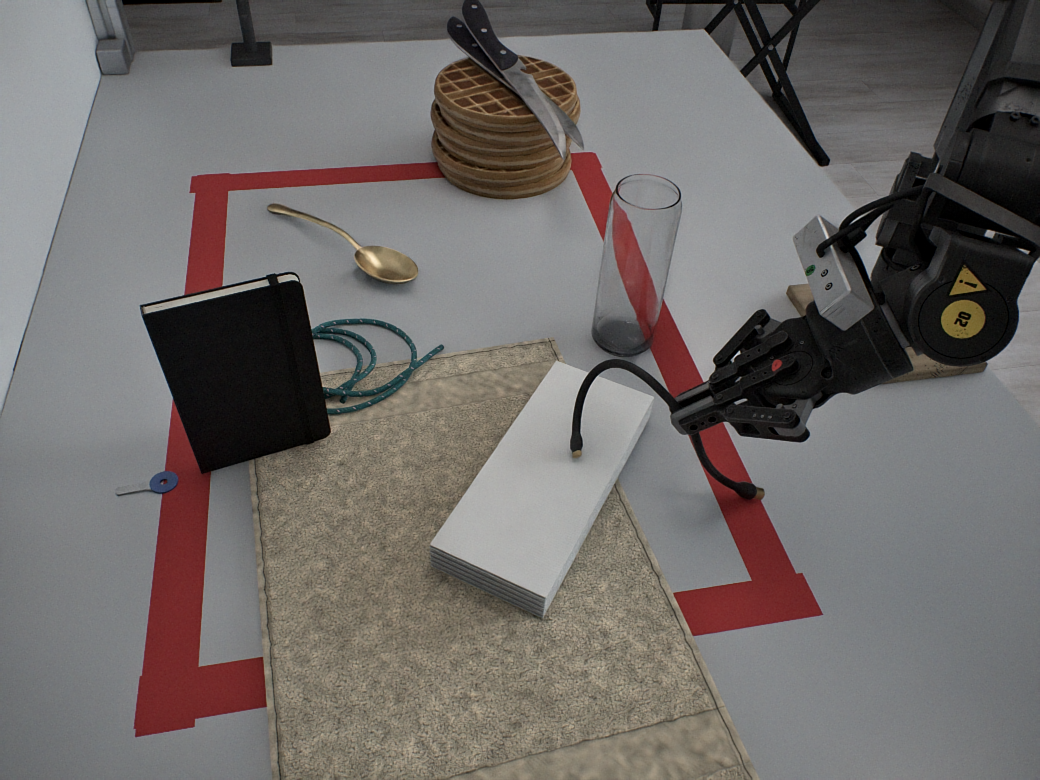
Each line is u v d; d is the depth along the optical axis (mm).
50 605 645
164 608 647
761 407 614
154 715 590
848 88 3142
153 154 1100
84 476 732
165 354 635
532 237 1009
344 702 598
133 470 739
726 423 810
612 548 699
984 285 500
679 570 692
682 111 1248
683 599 673
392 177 1087
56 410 784
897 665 642
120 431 769
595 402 775
